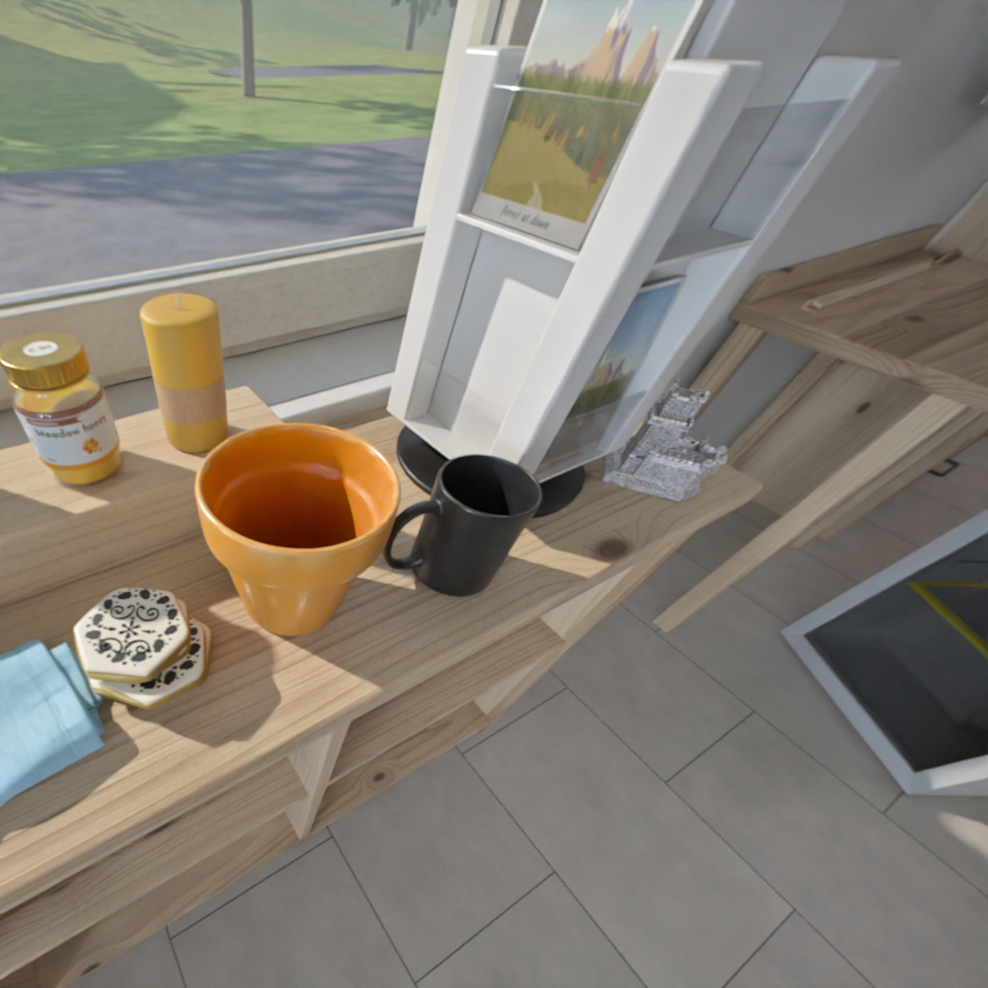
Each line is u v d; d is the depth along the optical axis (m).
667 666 1.266
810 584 1.454
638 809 1.037
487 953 0.876
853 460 0.886
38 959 0.797
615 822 1.020
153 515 0.398
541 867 0.965
